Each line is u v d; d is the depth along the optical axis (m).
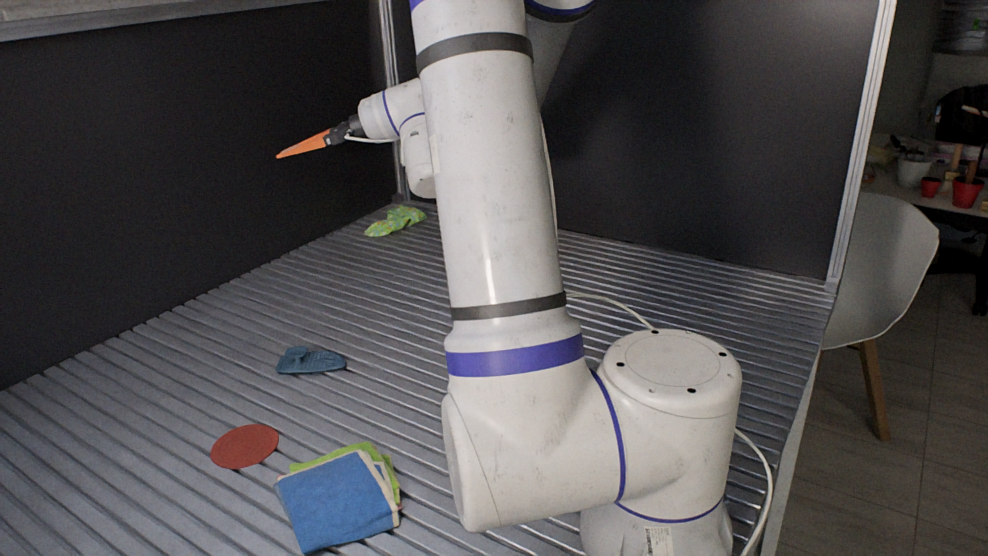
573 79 1.661
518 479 0.677
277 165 1.691
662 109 1.566
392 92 1.305
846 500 2.076
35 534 0.915
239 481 1.002
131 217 1.391
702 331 1.339
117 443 1.109
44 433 1.120
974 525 1.955
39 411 1.190
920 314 3.082
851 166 1.360
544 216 0.716
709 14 1.424
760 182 1.506
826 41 1.321
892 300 2.181
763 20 1.370
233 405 1.176
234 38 1.508
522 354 0.679
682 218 1.647
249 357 1.335
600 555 0.818
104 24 1.233
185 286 1.537
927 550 1.885
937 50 2.354
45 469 1.039
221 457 1.049
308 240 1.837
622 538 0.796
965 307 3.121
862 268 2.334
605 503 0.731
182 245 1.509
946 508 2.022
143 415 1.168
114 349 1.380
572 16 0.852
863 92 1.295
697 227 1.634
